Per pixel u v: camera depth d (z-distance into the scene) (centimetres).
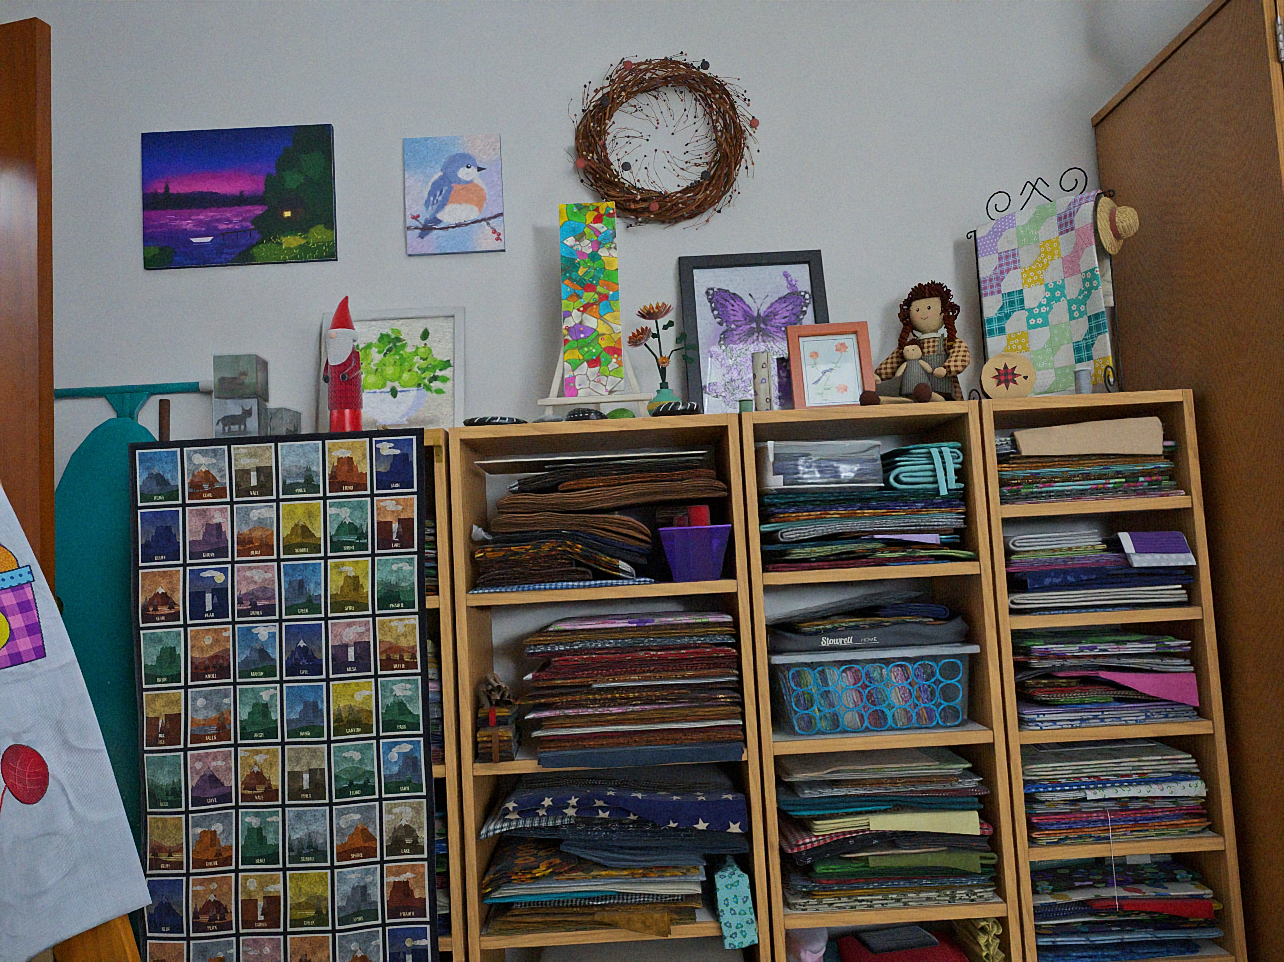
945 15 229.7
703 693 186.5
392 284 223.6
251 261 221.9
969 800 182.9
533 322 223.3
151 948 176.4
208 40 227.6
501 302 223.5
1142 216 207.8
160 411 218.7
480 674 196.3
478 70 227.7
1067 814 182.5
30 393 187.2
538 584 183.6
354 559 181.8
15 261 189.9
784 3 229.6
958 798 183.0
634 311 223.7
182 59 227.2
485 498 215.5
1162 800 183.8
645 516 217.1
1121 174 215.4
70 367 221.5
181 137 223.8
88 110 226.1
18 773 104.9
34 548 184.8
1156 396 187.6
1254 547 176.1
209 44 227.5
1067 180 227.0
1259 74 168.0
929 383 206.8
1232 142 176.3
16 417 187.6
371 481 183.0
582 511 195.5
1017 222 209.1
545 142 226.5
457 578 184.1
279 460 183.2
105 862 109.4
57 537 209.8
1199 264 188.3
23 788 104.6
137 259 223.5
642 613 207.3
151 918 176.7
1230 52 175.5
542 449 210.5
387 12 228.5
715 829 179.5
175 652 179.6
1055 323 204.2
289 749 178.7
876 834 183.4
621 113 227.2
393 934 177.4
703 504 203.7
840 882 181.5
